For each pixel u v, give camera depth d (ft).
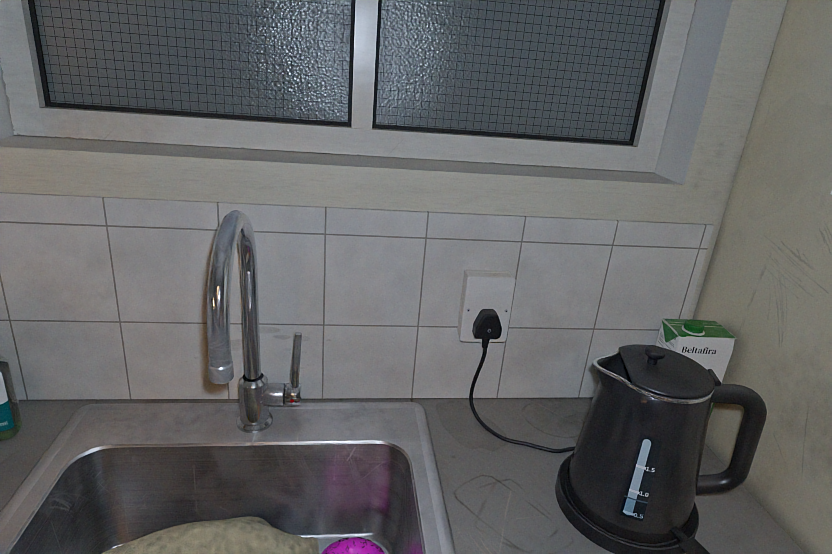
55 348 2.680
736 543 2.284
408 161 2.784
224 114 2.710
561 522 2.313
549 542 2.211
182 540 2.057
